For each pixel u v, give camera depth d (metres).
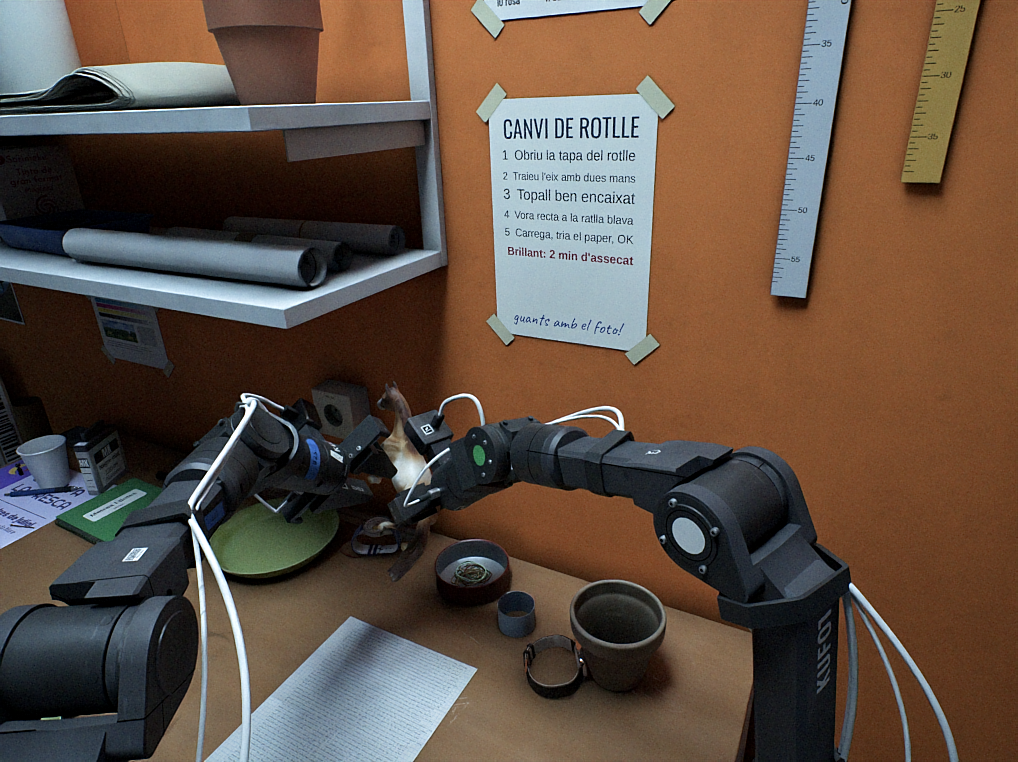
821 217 0.660
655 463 0.471
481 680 0.809
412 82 0.804
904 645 0.787
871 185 0.629
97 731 0.332
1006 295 0.611
